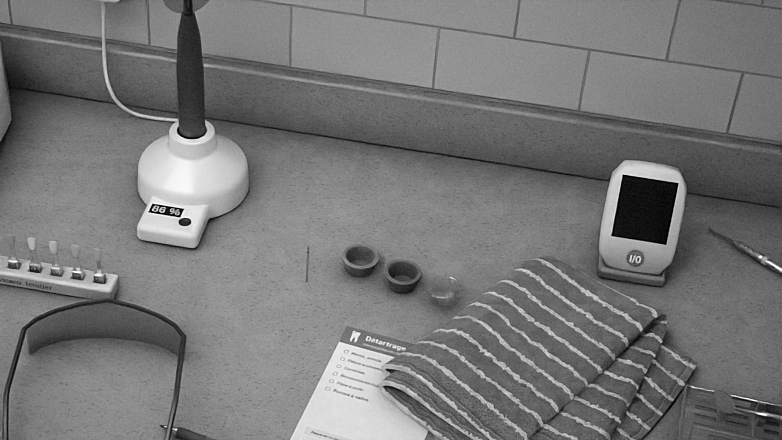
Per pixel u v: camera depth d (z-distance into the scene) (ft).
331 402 3.987
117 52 4.848
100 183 4.658
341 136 4.908
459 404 3.893
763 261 4.541
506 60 4.660
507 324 4.122
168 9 4.762
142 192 4.575
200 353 4.101
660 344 4.159
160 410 3.926
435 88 4.778
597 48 4.572
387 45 4.703
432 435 3.920
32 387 3.960
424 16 4.608
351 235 4.540
